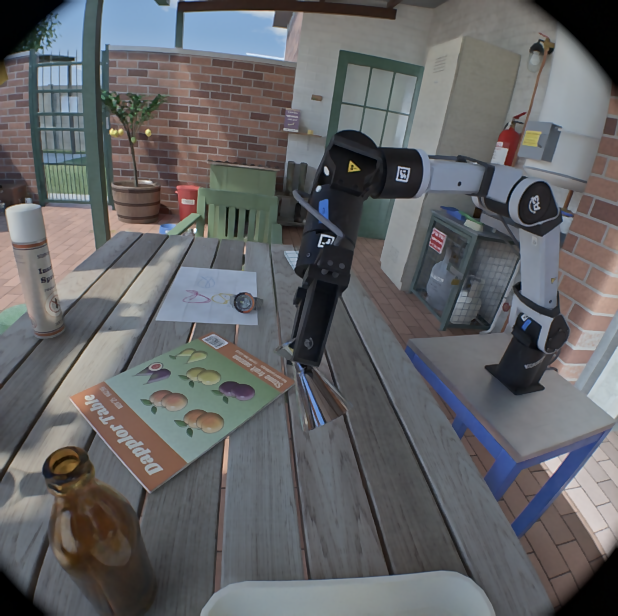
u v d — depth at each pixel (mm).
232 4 3111
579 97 1284
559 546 1058
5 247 2718
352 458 451
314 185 372
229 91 3599
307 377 312
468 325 2421
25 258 505
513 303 608
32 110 3384
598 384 1578
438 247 2515
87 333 612
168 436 435
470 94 2236
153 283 826
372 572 324
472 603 284
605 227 1198
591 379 1381
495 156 2244
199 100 3608
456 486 428
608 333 1292
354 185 338
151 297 764
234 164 3075
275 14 5110
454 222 2301
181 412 475
